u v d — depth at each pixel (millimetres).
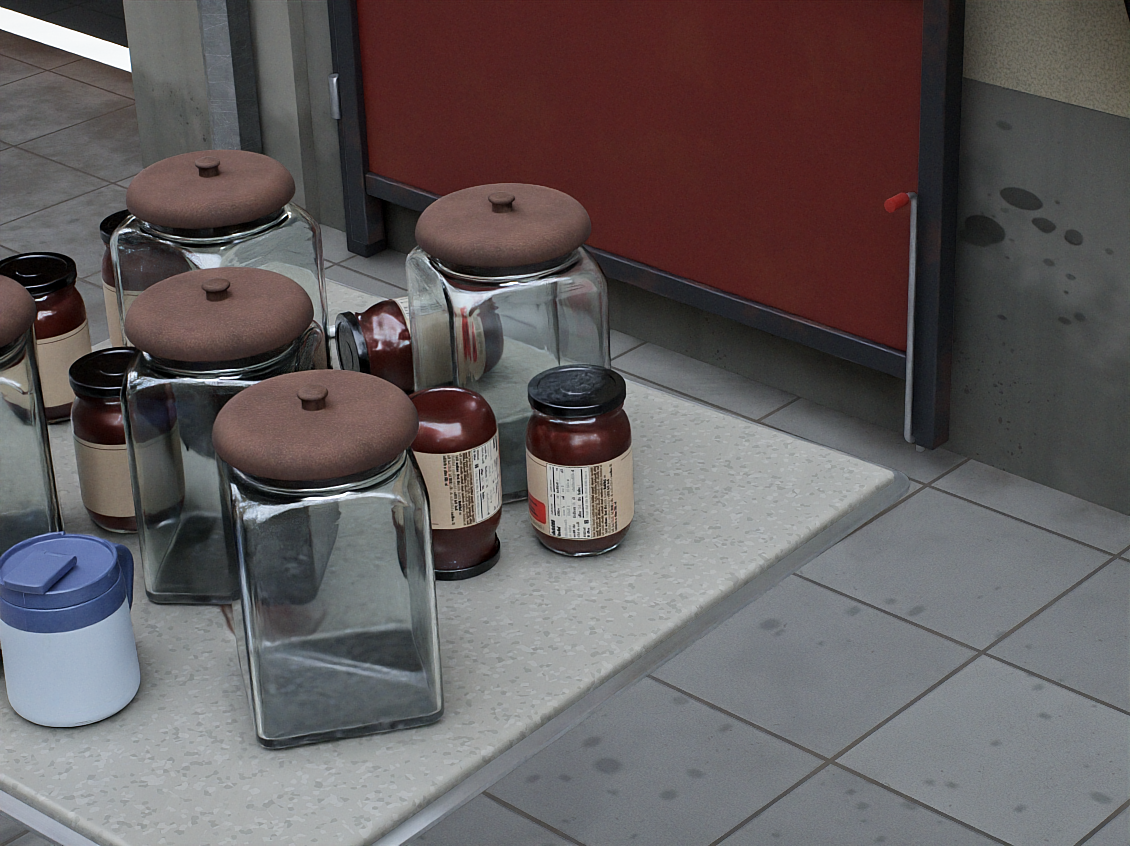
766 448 2034
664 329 3871
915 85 3271
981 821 2794
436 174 3997
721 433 2060
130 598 1784
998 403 3464
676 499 1965
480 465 1831
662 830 2800
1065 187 3256
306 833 1600
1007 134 3289
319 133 4284
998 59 3260
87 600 1676
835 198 3436
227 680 1760
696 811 2829
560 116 3752
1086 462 3395
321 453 1593
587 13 3635
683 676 3073
